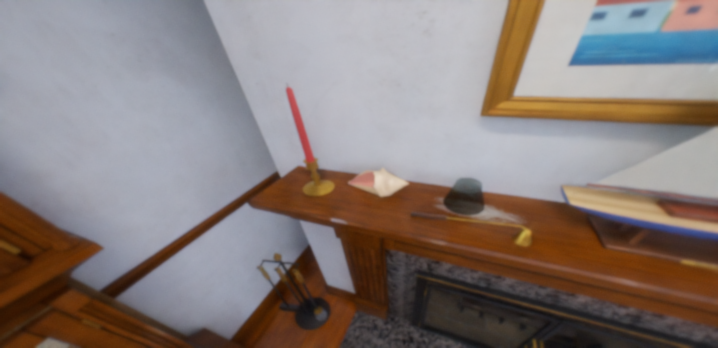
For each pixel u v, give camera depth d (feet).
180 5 2.483
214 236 3.396
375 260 3.255
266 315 4.779
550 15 1.148
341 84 1.836
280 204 2.036
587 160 1.599
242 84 2.166
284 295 5.170
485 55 1.403
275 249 4.728
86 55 1.957
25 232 1.293
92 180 2.134
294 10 1.595
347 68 1.736
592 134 1.487
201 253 3.261
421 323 4.120
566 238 1.542
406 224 1.737
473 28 1.338
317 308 4.229
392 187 1.924
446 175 2.071
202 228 3.115
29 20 1.681
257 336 4.472
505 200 1.919
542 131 1.573
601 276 1.306
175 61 2.540
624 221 1.330
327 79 1.848
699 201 1.534
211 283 3.505
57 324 1.459
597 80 1.250
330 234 3.463
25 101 1.731
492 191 2.020
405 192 2.092
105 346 1.705
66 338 1.509
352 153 2.271
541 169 1.747
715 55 1.055
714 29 1.008
